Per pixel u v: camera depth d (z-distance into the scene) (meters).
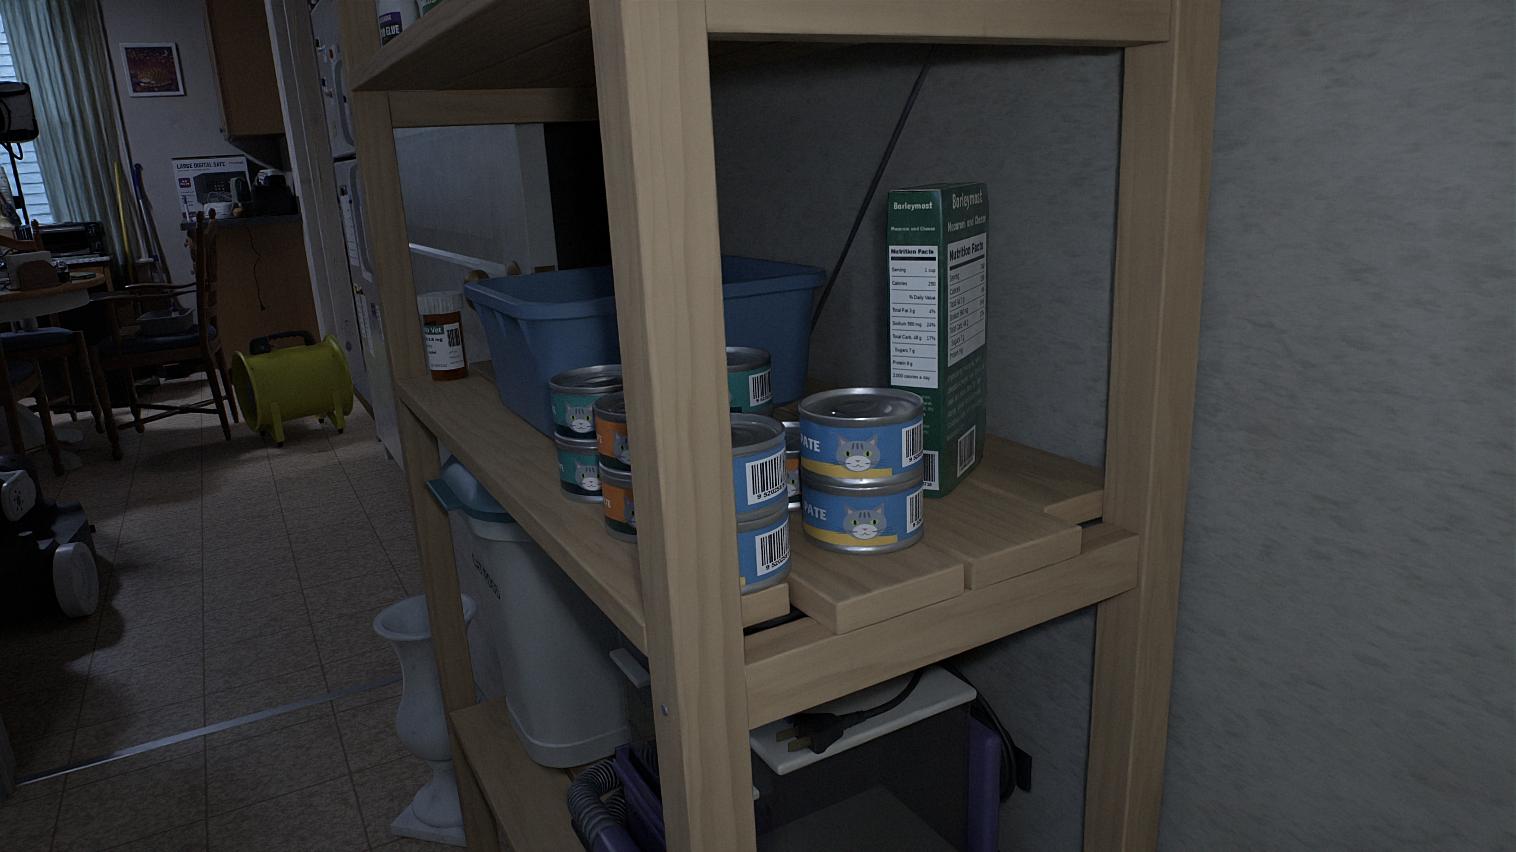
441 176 1.450
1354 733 0.517
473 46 0.635
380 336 3.189
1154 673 0.585
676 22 0.350
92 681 2.220
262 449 4.097
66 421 4.798
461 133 1.309
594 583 0.496
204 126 5.997
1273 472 0.533
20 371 3.541
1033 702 0.745
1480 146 0.416
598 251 1.401
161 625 2.492
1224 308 0.542
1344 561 0.506
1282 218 0.502
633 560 0.511
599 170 1.340
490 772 0.986
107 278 5.516
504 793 0.951
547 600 0.907
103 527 3.244
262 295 5.401
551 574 0.900
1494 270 0.420
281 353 4.138
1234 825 0.598
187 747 1.940
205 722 2.029
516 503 0.615
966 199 0.557
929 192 0.527
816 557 0.503
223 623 2.488
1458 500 0.451
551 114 1.016
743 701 0.434
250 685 2.173
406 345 0.991
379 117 0.931
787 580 0.489
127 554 2.992
